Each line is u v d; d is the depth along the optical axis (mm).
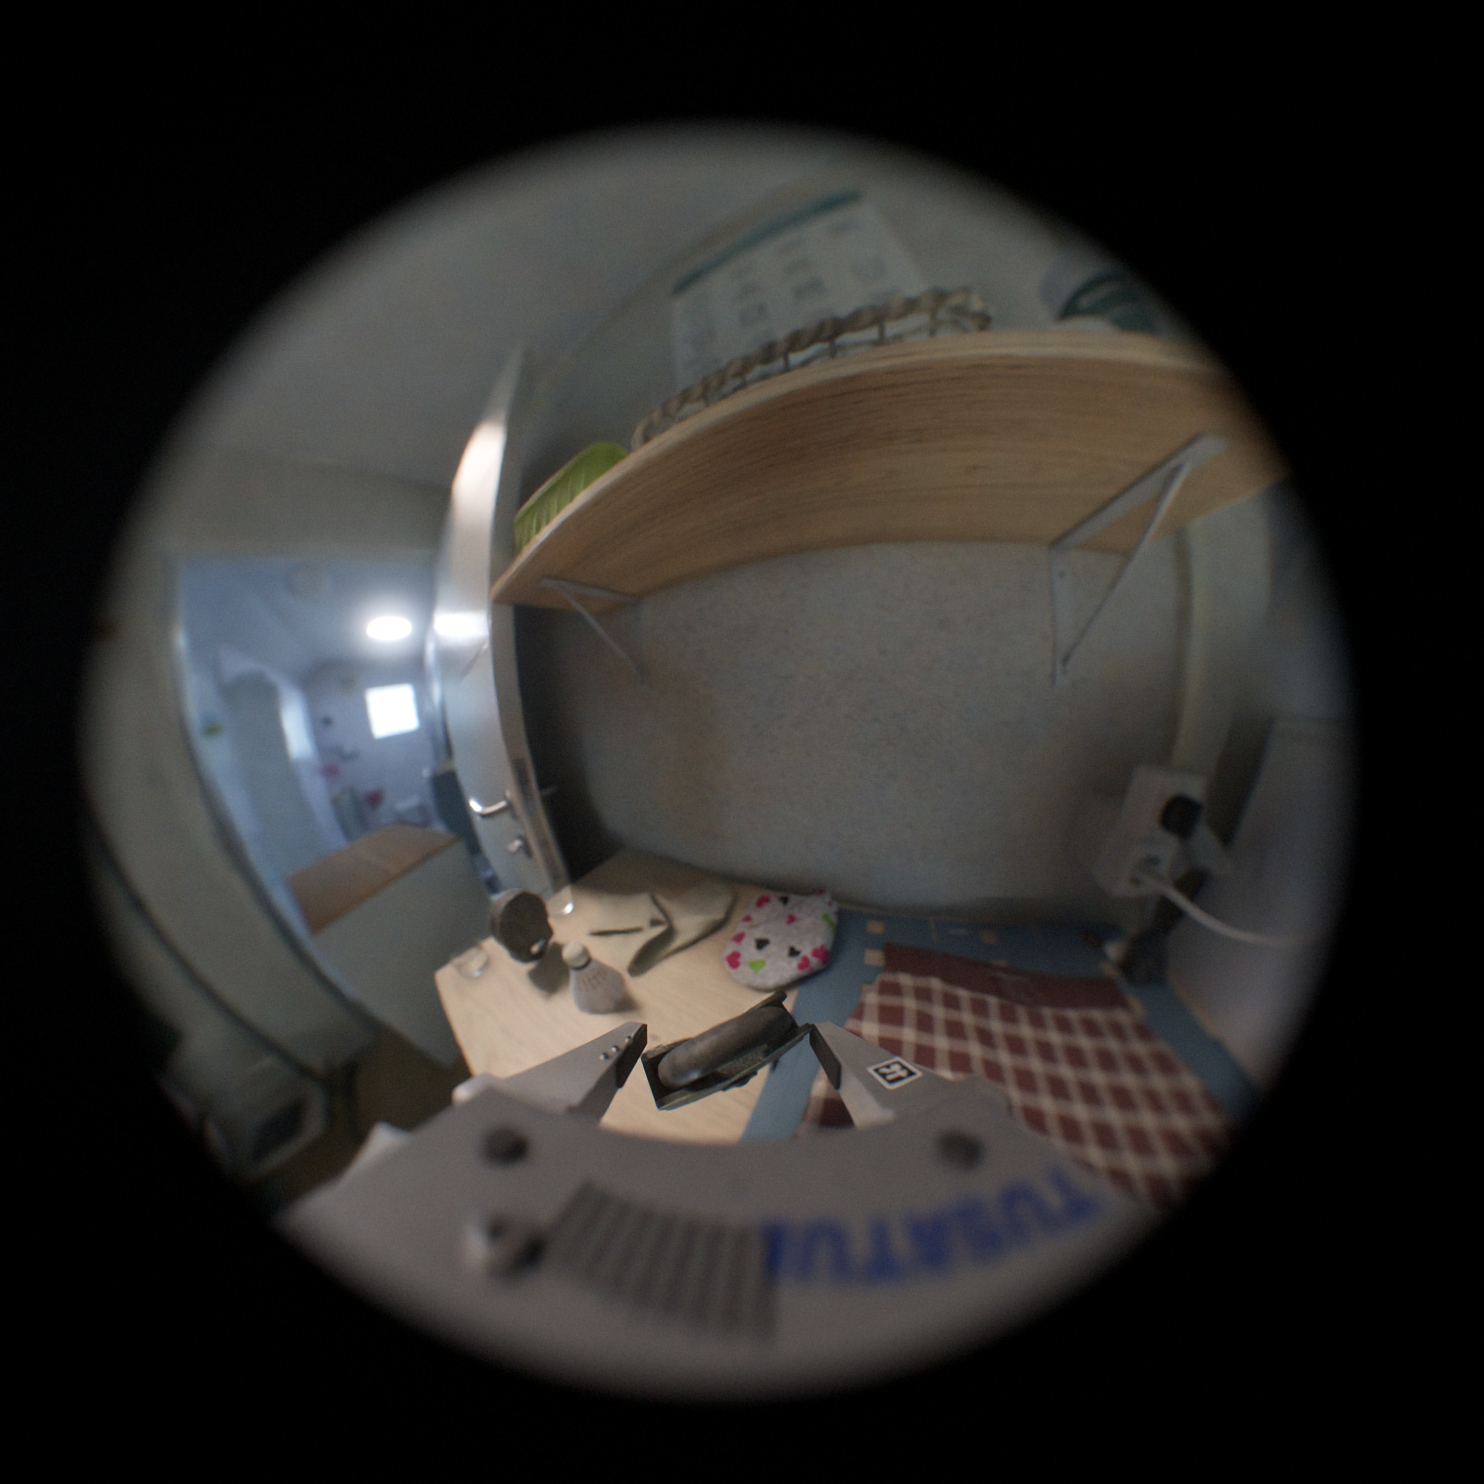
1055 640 139
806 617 274
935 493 113
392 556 482
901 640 232
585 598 325
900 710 253
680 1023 190
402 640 1722
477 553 284
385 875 469
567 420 327
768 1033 63
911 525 161
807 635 280
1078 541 84
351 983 244
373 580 776
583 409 300
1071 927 150
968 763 225
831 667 278
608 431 297
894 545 201
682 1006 209
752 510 172
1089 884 149
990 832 223
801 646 287
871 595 232
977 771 221
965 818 237
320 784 907
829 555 238
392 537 439
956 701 218
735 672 336
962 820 240
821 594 258
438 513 558
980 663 194
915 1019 145
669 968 256
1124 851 92
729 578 302
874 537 196
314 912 242
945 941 220
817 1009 189
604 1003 199
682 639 359
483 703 362
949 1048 110
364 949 317
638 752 460
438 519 569
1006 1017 109
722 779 390
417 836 732
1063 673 142
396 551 477
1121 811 102
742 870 419
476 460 260
